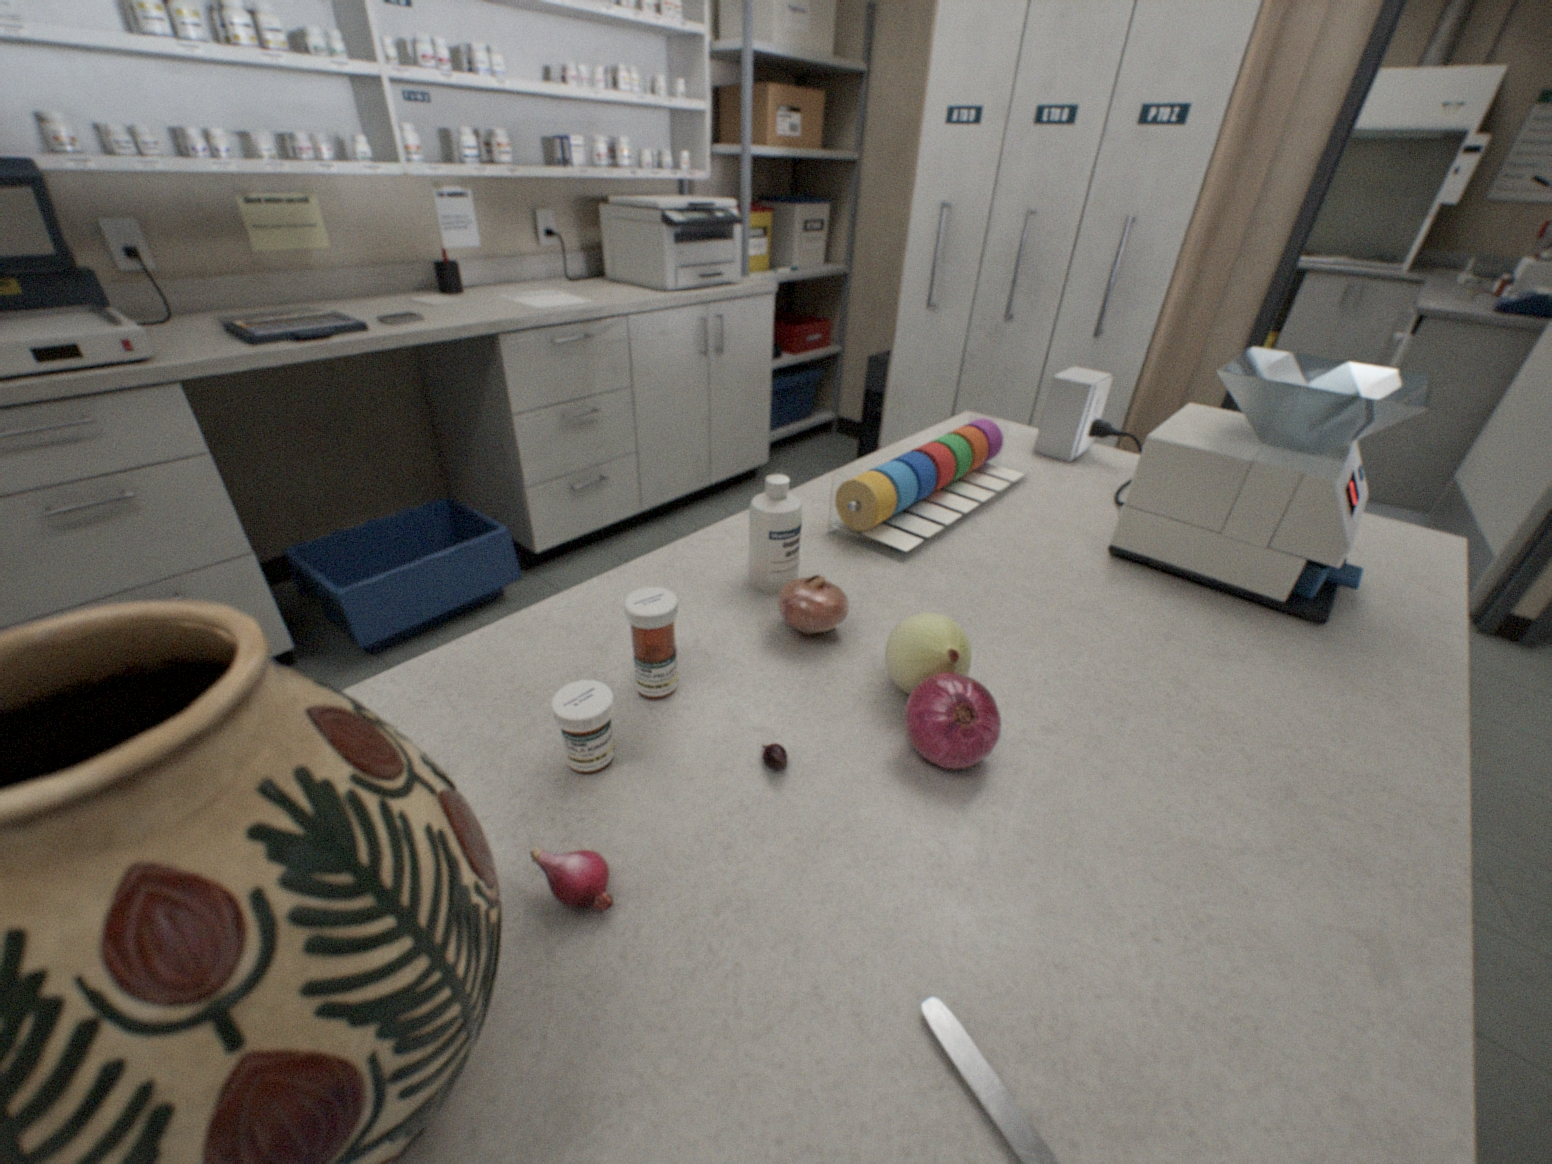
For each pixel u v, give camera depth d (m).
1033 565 0.892
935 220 2.429
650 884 0.482
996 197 2.267
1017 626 0.772
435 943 0.269
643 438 2.674
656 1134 0.359
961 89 2.211
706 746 0.597
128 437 1.533
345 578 2.279
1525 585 2.332
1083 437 1.198
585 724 0.530
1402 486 3.355
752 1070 0.386
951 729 0.550
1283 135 2.304
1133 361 2.187
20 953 0.188
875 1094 0.378
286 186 2.046
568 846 0.506
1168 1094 0.383
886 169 3.241
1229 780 0.585
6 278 1.523
